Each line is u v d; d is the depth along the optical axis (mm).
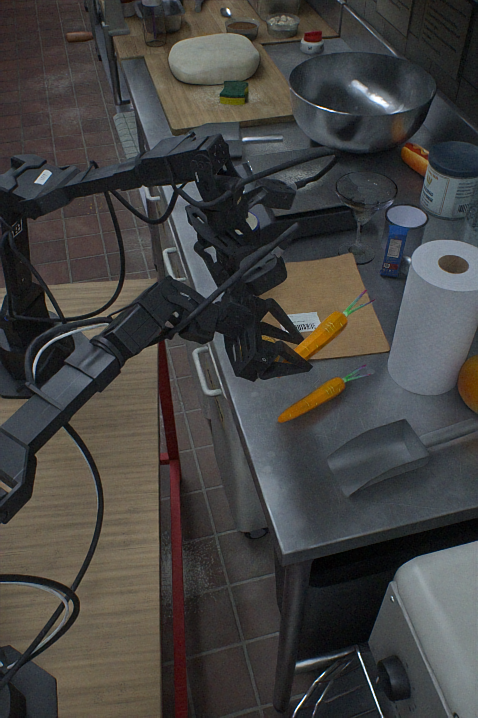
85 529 1042
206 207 819
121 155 3427
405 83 1717
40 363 1221
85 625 937
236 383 1121
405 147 1595
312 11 2356
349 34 2112
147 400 1227
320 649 1537
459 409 1081
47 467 1124
